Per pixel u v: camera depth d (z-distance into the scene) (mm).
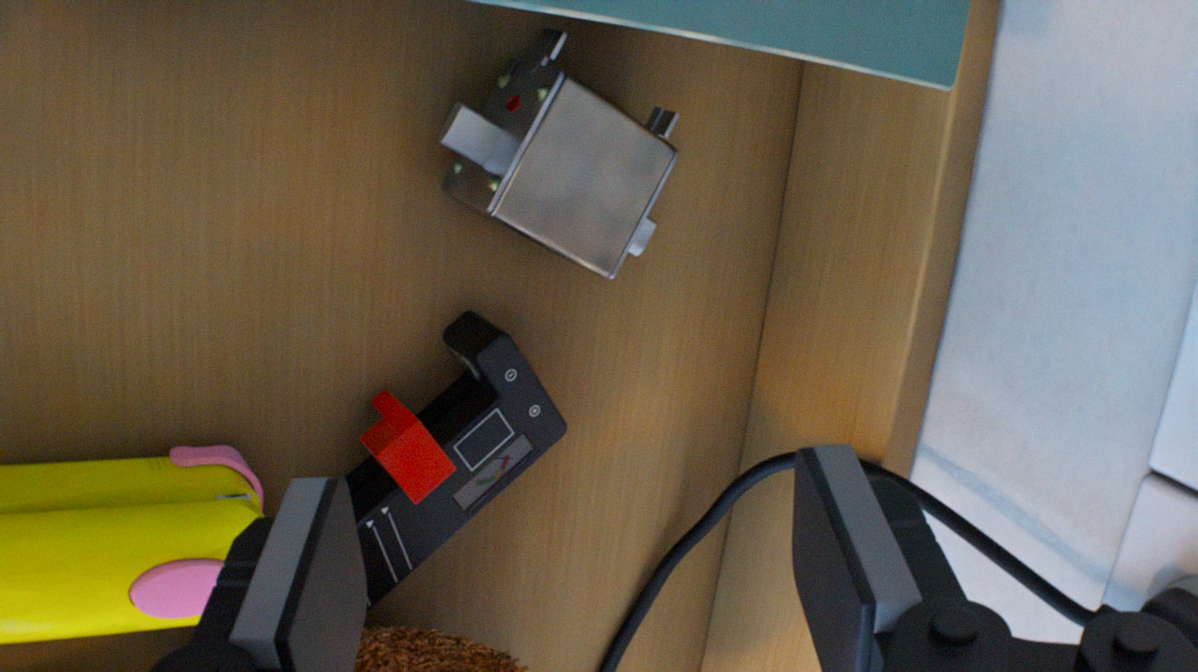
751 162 383
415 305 327
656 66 346
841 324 379
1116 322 310
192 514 264
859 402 375
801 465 142
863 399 373
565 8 185
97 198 262
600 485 394
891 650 102
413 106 304
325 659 125
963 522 337
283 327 305
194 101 268
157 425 292
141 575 253
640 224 327
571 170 306
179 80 264
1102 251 312
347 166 299
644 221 343
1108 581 310
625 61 339
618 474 398
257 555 132
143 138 264
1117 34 297
